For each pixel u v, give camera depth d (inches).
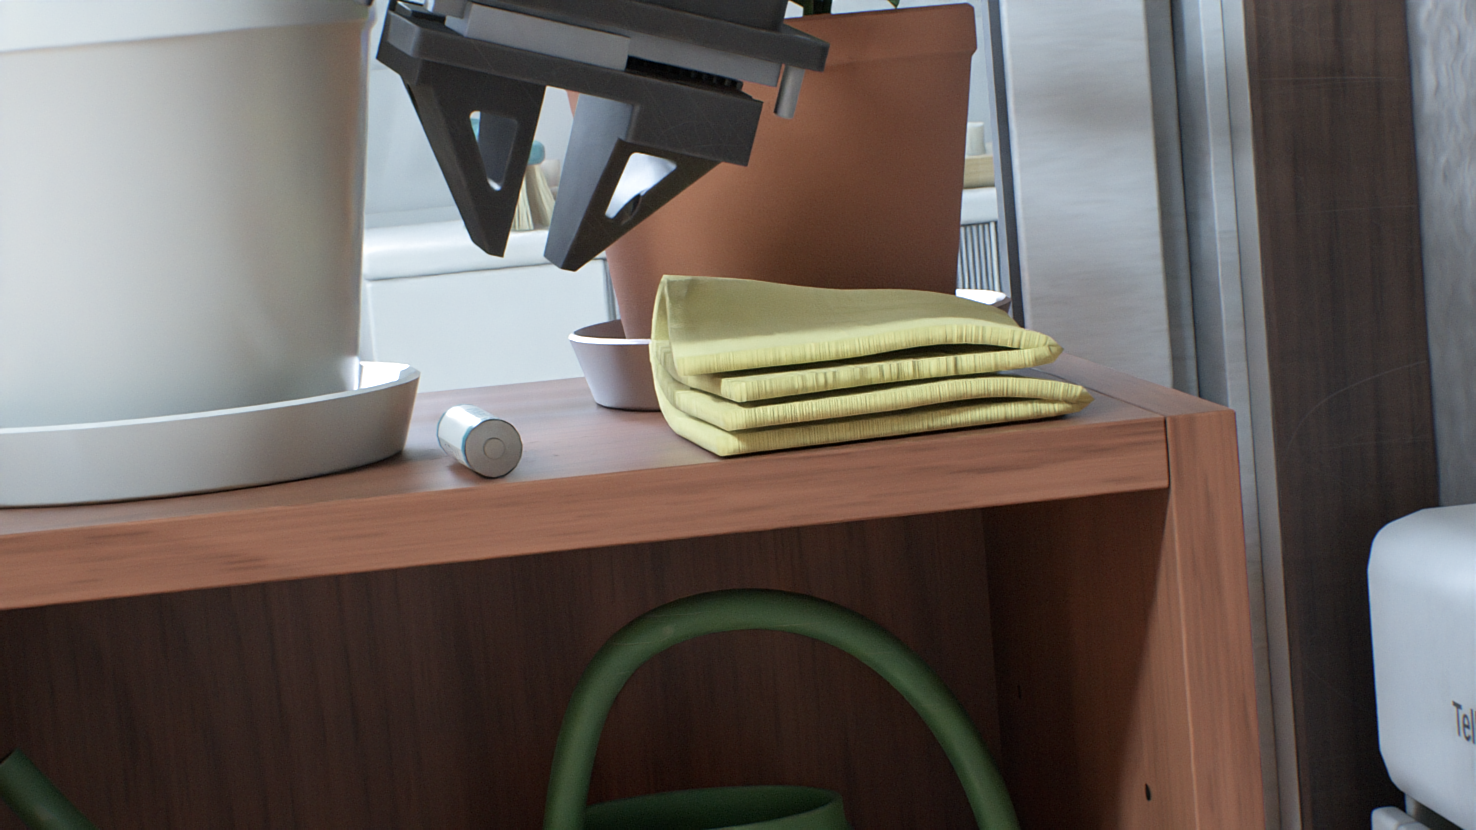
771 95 40.35
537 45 35.00
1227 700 37.07
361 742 45.93
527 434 40.21
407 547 35.81
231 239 37.28
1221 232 51.15
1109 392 39.33
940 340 36.85
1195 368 52.76
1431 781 47.04
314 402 37.42
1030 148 50.91
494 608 45.99
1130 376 40.78
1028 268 51.07
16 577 35.33
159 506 36.48
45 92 36.58
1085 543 40.92
